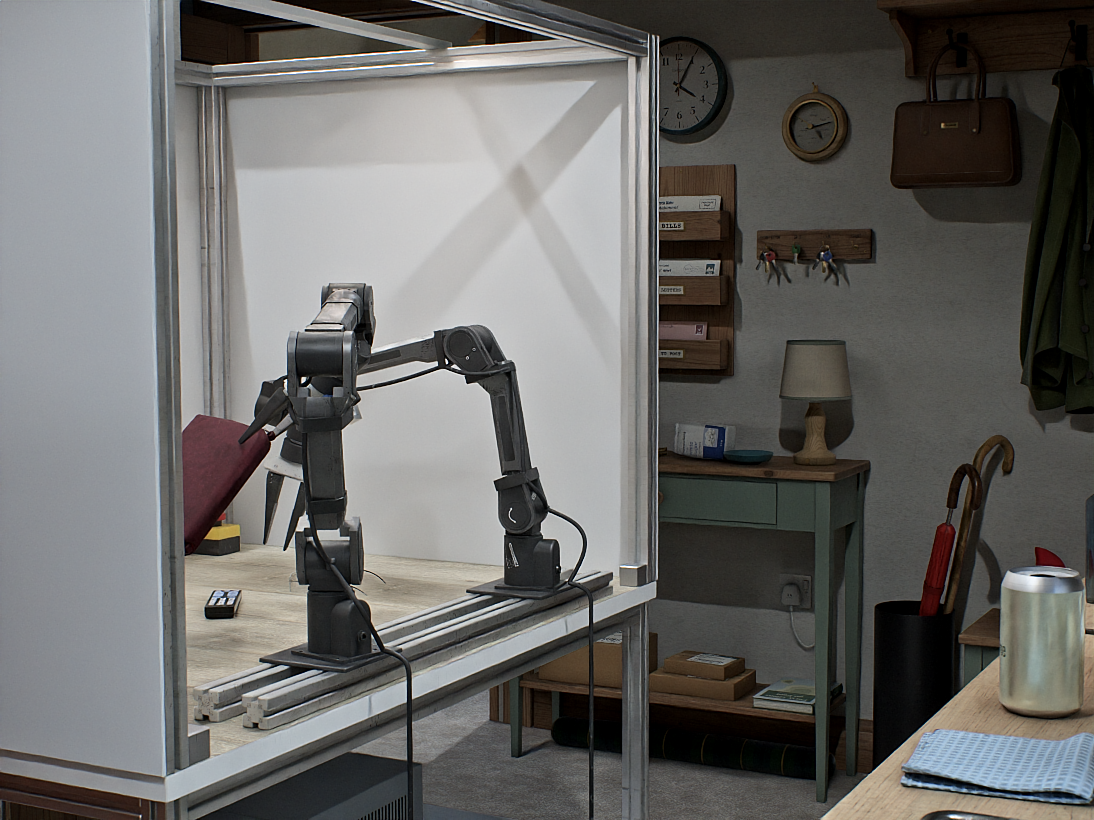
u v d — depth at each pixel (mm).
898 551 4202
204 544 3326
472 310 3179
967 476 4108
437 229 3201
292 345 2152
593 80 3026
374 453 3306
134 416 1839
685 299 4335
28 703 1946
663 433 4473
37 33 1863
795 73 4231
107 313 1846
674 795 4091
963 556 4002
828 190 4215
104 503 1869
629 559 3020
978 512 4103
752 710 4100
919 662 3971
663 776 4246
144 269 1817
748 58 4285
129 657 1869
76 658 1906
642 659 3023
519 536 2704
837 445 4254
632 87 2948
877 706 4050
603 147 3027
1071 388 3905
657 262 2995
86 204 1848
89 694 1901
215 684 2115
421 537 3270
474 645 2487
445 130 3176
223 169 3412
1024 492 4048
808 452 4099
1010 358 4039
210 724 2078
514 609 2593
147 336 1822
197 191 3404
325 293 2419
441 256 3201
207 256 3415
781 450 4324
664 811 3970
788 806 4005
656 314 2999
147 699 1861
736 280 4345
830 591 3986
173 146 1837
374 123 3249
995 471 4076
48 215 1875
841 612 4283
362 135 3264
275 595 2908
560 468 3117
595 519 3091
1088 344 3783
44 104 1866
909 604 4149
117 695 1881
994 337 4053
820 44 4196
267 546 3430
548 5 2595
